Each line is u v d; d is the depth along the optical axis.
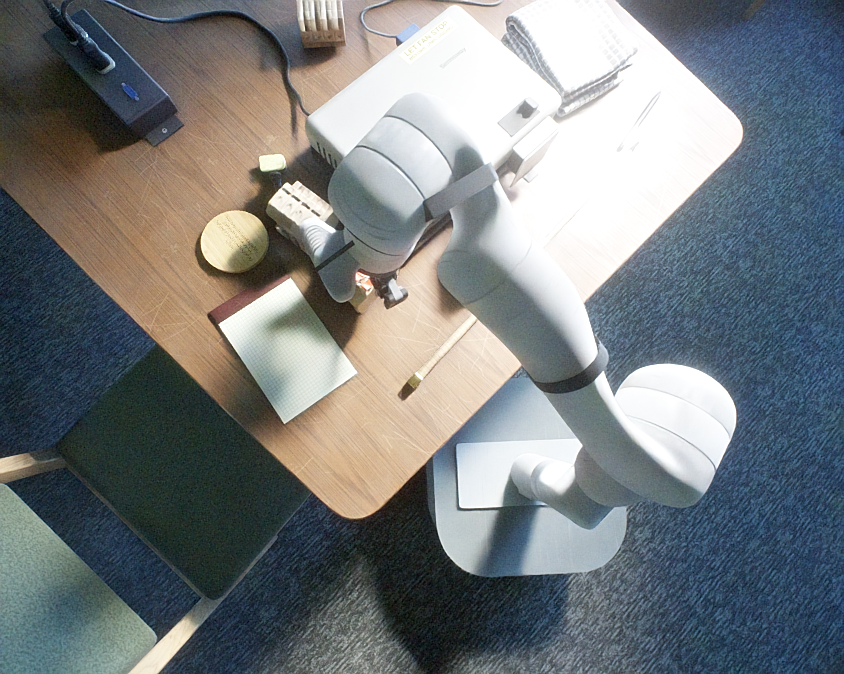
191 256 0.637
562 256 0.659
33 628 0.571
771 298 1.453
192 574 0.784
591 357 0.300
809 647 1.244
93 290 1.370
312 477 0.582
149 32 0.709
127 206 0.648
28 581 0.616
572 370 0.301
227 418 0.839
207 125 0.680
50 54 0.694
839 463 1.352
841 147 1.581
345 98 0.580
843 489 1.337
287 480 0.821
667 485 0.323
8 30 0.700
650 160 0.698
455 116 0.257
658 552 1.280
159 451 0.823
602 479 0.502
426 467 1.232
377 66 0.593
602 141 0.702
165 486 0.811
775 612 1.259
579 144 0.699
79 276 1.377
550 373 0.310
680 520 1.300
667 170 0.696
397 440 0.596
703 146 0.707
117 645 0.628
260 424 0.593
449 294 0.640
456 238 0.298
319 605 1.217
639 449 0.315
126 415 0.833
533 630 1.225
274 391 0.598
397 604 1.225
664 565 1.273
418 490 1.288
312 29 0.661
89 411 0.835
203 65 0.701
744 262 1.476
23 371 1.312
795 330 1.434
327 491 0.579
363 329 0.625
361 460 0.589
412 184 0.251
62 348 1.330
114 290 0.622
